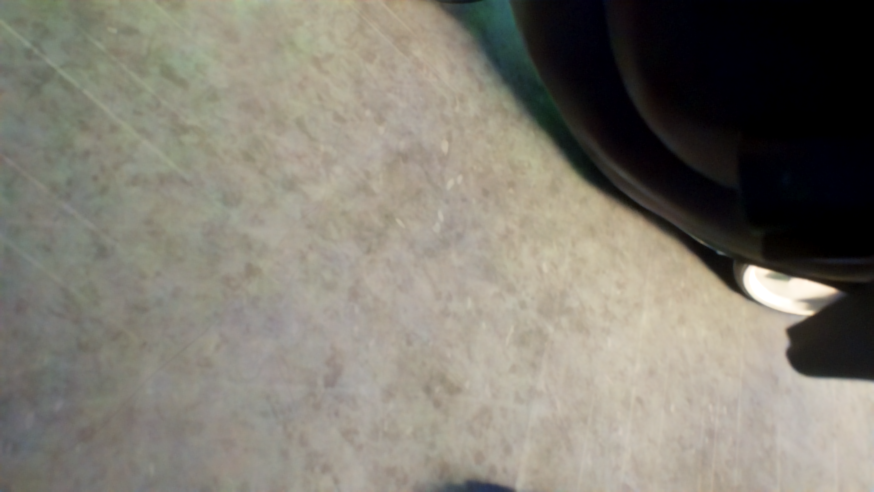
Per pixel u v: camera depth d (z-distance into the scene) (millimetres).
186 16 150
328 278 148
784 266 53
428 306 159
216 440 127
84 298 123
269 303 140
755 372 213
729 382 206
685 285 209
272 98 155
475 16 197
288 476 131
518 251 179
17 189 122
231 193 143
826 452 219
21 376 114
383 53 176
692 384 197
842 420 229
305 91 160
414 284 159
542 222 186
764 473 201
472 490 150
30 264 120
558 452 165
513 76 198
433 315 159
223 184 143
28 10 133
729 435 198
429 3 190
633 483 175
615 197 205
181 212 136
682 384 195
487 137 185
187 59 147
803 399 222
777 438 209
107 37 139
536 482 160
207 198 140
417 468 145
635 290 197
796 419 217
